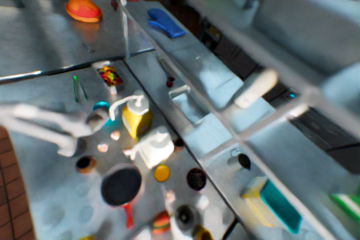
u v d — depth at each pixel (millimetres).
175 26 876
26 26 1182
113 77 1031
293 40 397
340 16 327
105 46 1285
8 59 996
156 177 721
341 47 344
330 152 2069
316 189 544
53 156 761
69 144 685
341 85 375
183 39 872
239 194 883
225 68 802
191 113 1119
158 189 791
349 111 320
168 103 1119
